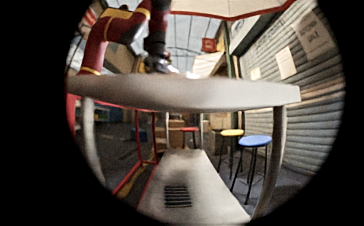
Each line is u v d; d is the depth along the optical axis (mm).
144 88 105
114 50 3006
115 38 289
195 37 5082
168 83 113
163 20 308
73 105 97
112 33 262
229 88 126
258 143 587
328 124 372
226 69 3426
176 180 459
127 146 1510
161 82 111
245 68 2250
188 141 2911
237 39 2104
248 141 692
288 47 981
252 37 1787
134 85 103
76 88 70
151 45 312
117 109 3912
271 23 1217
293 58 922
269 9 807
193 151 1119
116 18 250
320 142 405
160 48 319
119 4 1864
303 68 772
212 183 446
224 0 905
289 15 788
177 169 624
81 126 77
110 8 282
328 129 361
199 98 116
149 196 237
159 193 286
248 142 664
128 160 980
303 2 470
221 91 123
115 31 266
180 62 8279
